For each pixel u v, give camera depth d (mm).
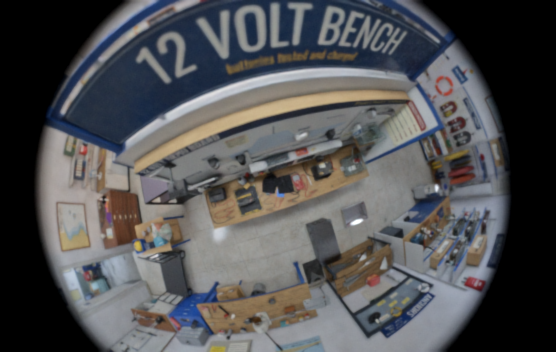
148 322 1381
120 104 312
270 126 813
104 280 2055
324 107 746
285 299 1595
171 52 263
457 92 1098
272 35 335
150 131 542
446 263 870
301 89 666
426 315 587
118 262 2348
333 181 1786
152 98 396
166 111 508
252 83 568
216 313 1546
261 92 617
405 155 2753
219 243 2507
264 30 307
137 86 301
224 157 1027
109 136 400
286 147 1256
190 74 391
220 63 400
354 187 2644
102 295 1168
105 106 264
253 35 319
